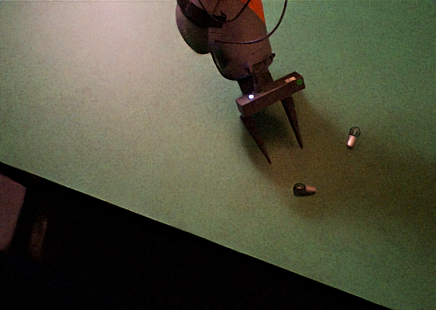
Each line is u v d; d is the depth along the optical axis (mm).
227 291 1834
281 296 1823
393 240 1054
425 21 1169
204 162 1108
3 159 1127
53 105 1153
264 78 988
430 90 1129
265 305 1818
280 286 1832
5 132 1142
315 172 1094
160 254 1874
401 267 1040
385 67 1146
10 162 1124
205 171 1103
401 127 1111
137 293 1844
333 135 1112
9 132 1141
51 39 1193
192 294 1836
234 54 953
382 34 1165
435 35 1160
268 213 1076
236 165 1104
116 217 1913
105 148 1124
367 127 1114
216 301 1827
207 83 1152
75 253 1887
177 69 1163
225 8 912
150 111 1141
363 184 1084
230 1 912
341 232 1061
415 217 1063
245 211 1079
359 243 1055
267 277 1841
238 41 942
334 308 1807
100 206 1926
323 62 1154
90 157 1120
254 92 955
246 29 936
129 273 1862
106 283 1856
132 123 1136
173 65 1166
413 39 1160
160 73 1162
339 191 1082
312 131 1116
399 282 1033
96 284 1857
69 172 1114
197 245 1877
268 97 944
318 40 1167
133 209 1089
